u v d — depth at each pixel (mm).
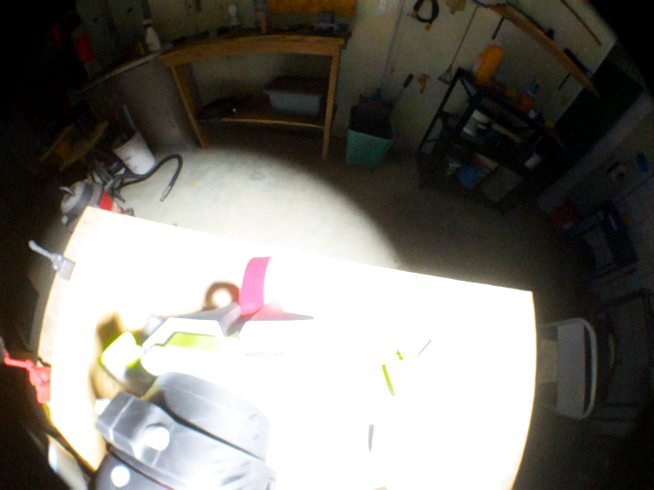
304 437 208
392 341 286
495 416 223
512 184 1184
